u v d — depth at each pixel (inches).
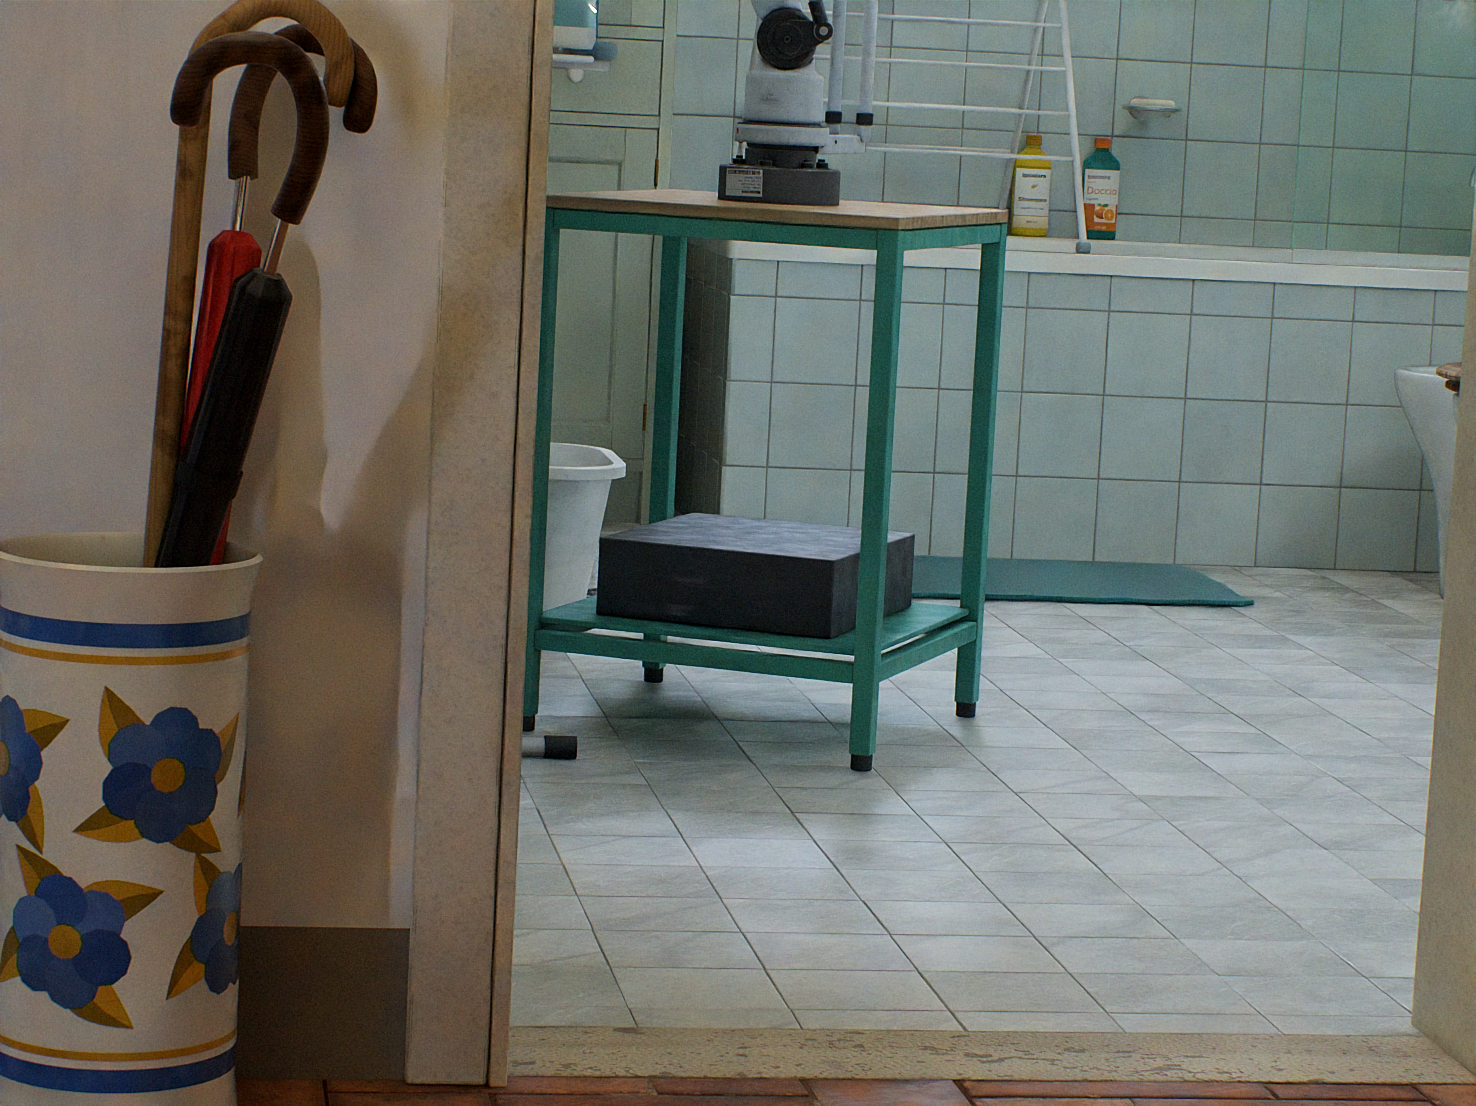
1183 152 290.15
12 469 116.73
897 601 192.43
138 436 117.19
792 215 177.71
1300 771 185.88
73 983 109.26
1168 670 216.39
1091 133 288.82
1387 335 265.49
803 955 141.43
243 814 112.42
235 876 111.89
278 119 116.51
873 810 170.28
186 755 109.20
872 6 192.31
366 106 113.47
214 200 116.55
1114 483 263.91
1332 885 159.14
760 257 257.55
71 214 115.94
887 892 153.22
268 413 117.71
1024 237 286.70
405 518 118.83
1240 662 220.92
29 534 117.09
